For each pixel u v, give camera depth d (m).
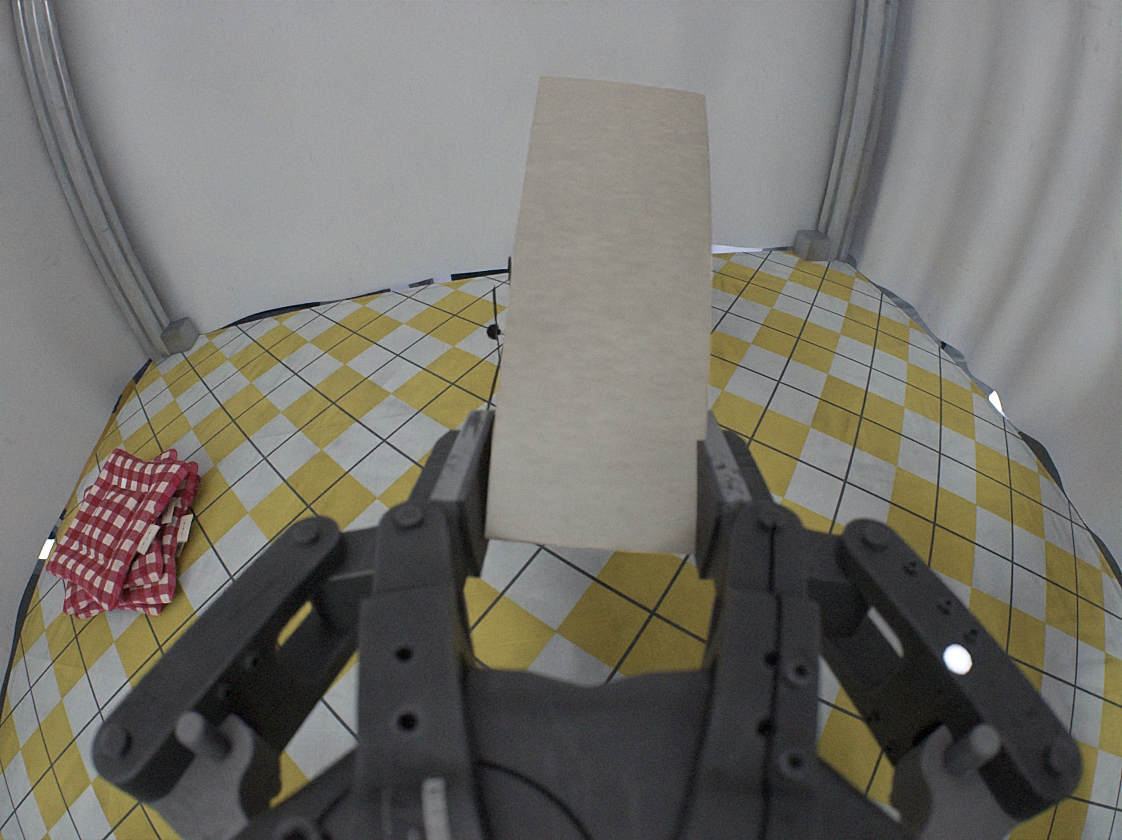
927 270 0.469
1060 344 0.278
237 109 0.375
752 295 0.525
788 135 0.499
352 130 0.428
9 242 0.247
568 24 0.391
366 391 0.430
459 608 0.082
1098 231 0.207
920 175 0.423
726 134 0.511
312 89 0.381
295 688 0.061
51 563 0.227
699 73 0.446
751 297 0.521
